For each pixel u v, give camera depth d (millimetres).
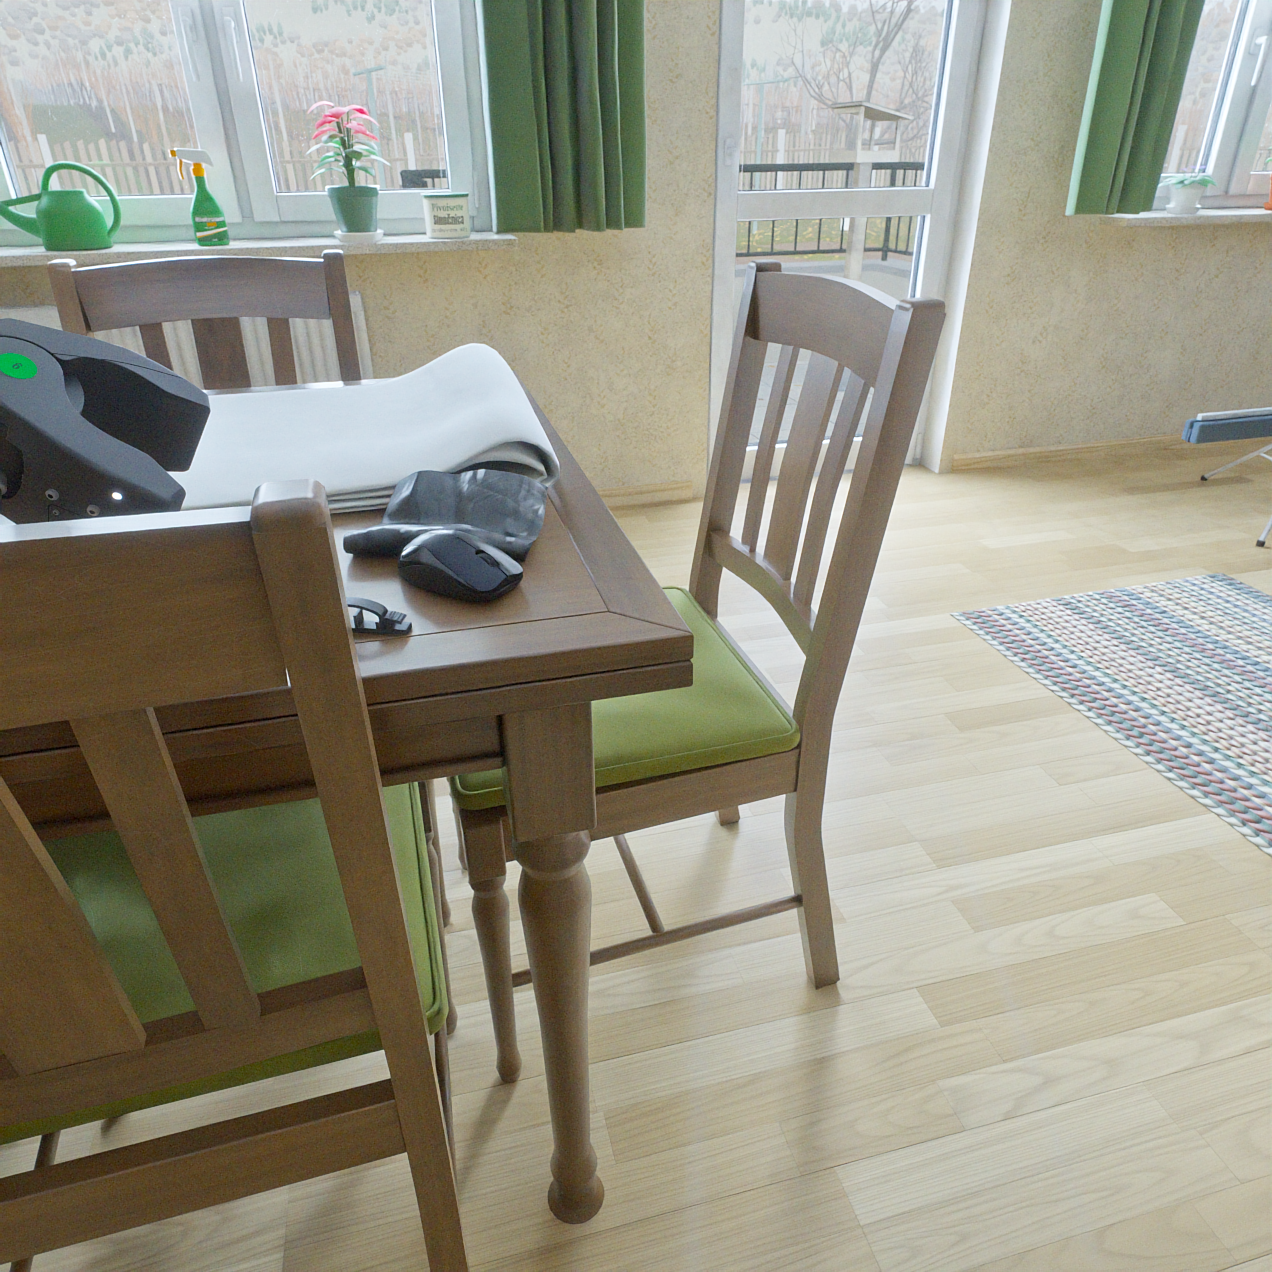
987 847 1545
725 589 2463
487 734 708
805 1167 1064
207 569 394
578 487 906
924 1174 1055
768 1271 966
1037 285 3073
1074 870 1494
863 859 1523
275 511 378
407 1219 1017
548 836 741
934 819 1611
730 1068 1179
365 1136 687
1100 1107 1126
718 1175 1057
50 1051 537
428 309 2627
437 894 1113
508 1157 1078
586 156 2364
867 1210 1020
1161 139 2773
